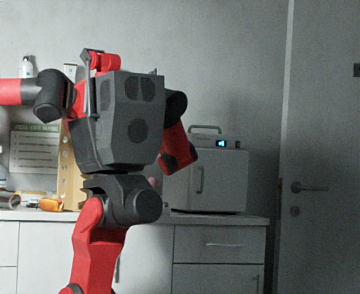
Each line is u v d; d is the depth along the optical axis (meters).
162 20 4.169
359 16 4.214
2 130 4.008
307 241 4.199
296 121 4.140
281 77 4.342
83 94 3.082
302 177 4.169
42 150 4.055
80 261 3.238
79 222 3.175
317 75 4.161
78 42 4.073
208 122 4.259
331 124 4.202
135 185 3.050
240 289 3.795
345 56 4.203
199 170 3.847
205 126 4.015
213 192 3.870
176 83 4.206
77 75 4.081
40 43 4.028
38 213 3.529
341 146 4.227
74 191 3.761
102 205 3.098
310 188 4.107
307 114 4.157
